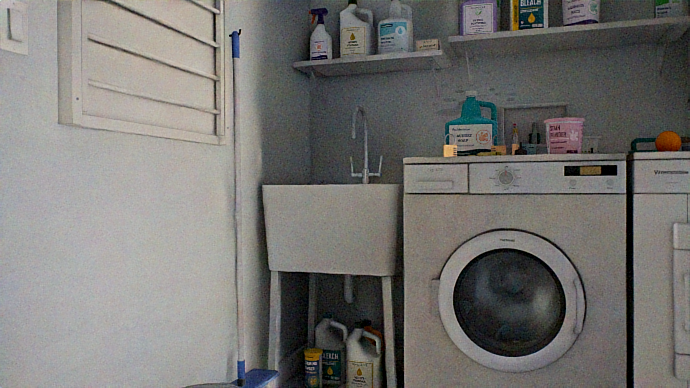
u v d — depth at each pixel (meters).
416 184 1.896
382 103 2.727
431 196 1.911
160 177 1.720
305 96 2.789
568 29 2.179
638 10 2.370
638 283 1.711
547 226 1.793
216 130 2.003
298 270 2.225
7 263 1.225
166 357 1.745
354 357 2.379
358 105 2.766
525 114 2.506
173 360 1.779
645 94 2.364
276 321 2.275
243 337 2.058
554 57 2.477
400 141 2.700
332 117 2.809
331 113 2.811
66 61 1.343
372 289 2.749
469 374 1.874
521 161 1.818
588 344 1.757
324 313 2.589
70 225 1.390
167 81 1.741
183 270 1.830
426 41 2.458
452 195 1.888
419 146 2.671
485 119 2.284
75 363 1.403
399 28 2.490
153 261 1.688
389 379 2.126
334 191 2.155
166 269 1.746
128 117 1.575
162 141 1.730
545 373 1.798
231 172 2.117
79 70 1.359
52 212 1.338
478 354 1.818
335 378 2.509
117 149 1.545
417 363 1.930
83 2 1.375
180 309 1.814
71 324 1.392
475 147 2.280
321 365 2.455
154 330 1.691
